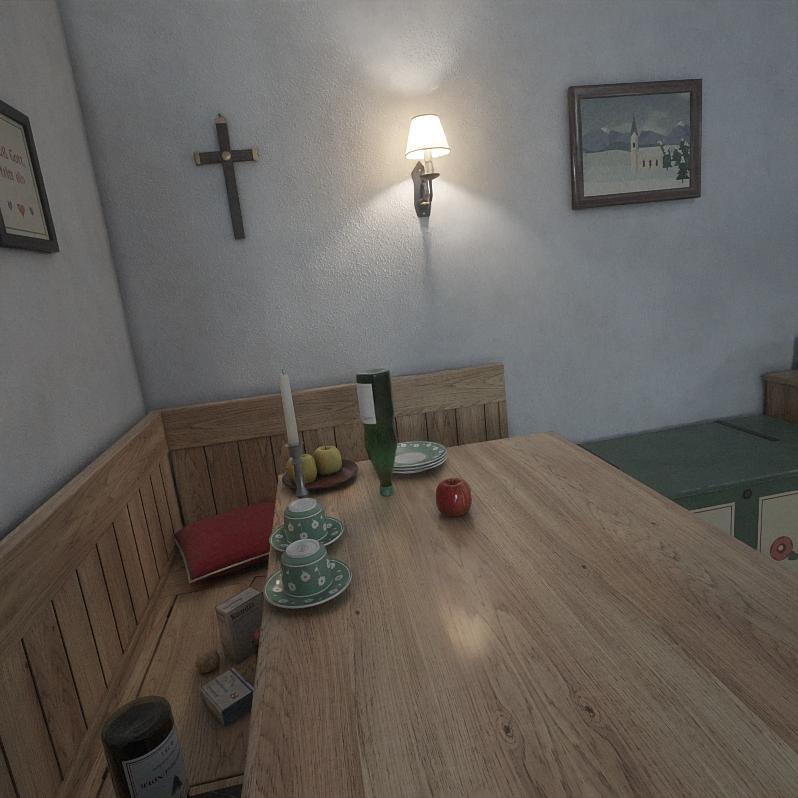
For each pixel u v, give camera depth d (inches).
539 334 80.70
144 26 64.40
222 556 60.63
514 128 74.21
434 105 71.82
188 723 41.55
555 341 81.36
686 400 87.29
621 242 80.12
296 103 68.88
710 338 85.85
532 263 78.38
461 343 78.86
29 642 35.26
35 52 54.52
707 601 30.65
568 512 42.99
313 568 34.05
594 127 75.50
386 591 34.97
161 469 68.57
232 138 68.39
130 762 25.36
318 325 74.79
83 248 59.64
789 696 23.82
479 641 29.41
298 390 74.58
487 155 74.28
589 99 74.62
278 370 75.04
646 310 82.97
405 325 76.91
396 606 33.29
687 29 75.69
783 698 23.75
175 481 75.55
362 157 71.52
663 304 83.27
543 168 75.97
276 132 69.13
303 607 32.88
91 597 44.75
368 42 68.96
